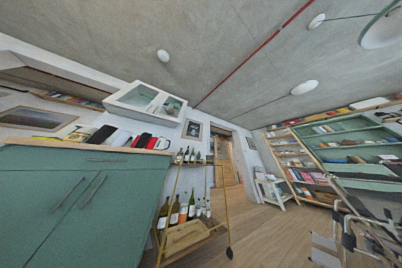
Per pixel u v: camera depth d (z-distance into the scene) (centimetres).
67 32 87.3
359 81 125.0
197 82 136.6
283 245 73.6
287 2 66.6
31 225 34.7
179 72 122.3
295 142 198.4
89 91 163.9
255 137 301.0
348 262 47.6
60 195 41.3
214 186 246.1
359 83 128.0
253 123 266.6
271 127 274.5
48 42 95.6
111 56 106.4
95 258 37.8
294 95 154.4
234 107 194.0
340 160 140.1
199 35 85.8
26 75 136.1
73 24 81.9
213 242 73.8
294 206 145.0
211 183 246.9
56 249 34.8
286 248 71.0
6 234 31.8
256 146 279.1
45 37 91.7
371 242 61.9
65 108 167.9
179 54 101.7
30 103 147.7
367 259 64.9
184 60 107.6
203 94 160.3
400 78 118.7
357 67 107.8
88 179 48.2
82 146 51.4
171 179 100.0
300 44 89.4
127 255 42.2
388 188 101.5
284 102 172.5
